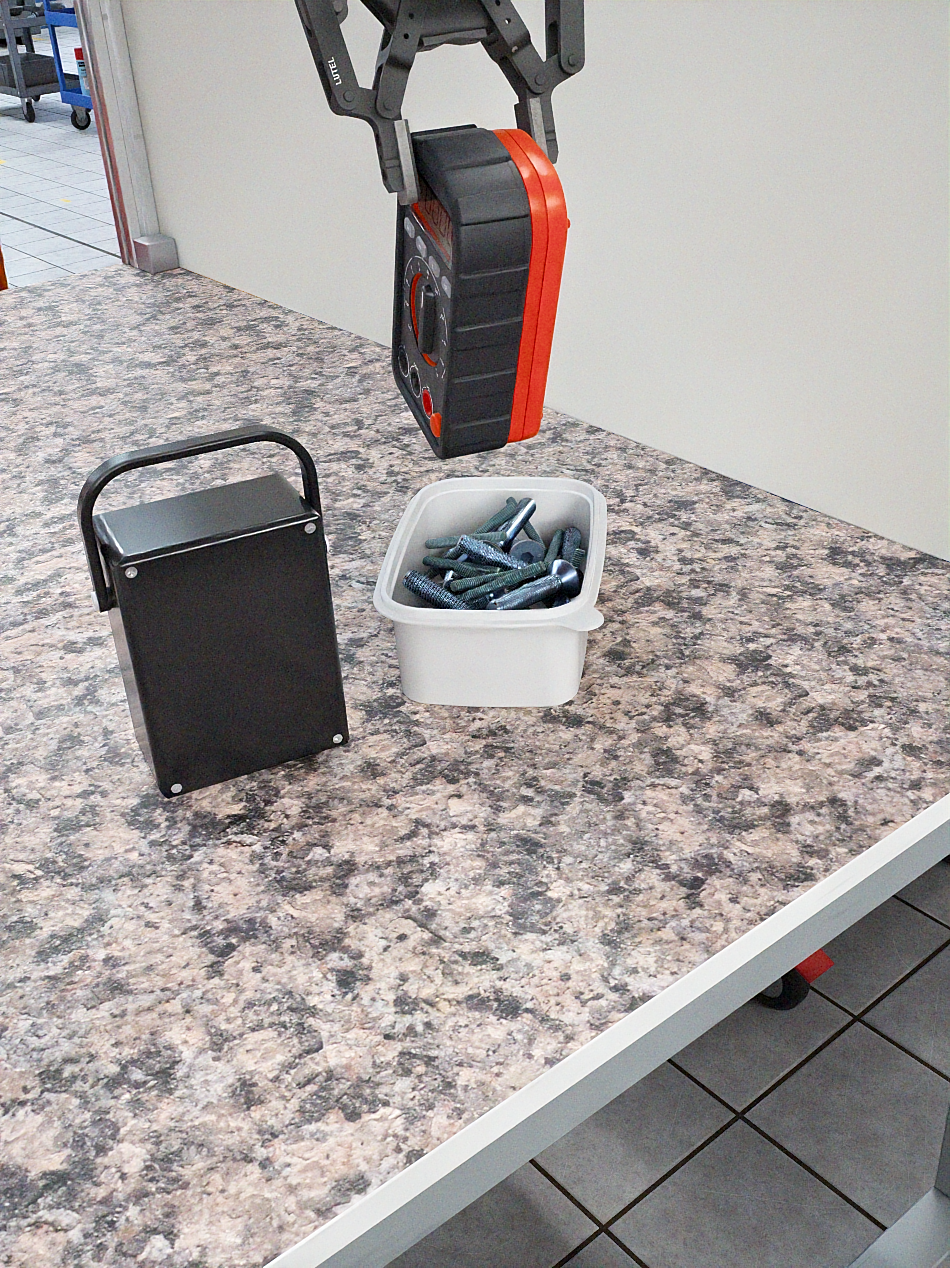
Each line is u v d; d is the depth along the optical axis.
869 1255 0.999
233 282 1.537
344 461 1.089
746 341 0.959
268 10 1.284
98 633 0.867
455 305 0.641
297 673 0.707
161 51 1.476
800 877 0.632
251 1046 0.560
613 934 0.606
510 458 1.076
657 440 1.070
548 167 0.633
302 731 0.725
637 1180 1.322
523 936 0.608
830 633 0.819
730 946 0.598
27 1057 0.562
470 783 0.708
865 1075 1.418
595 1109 0.596
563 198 0.632
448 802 0.695
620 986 0.578
